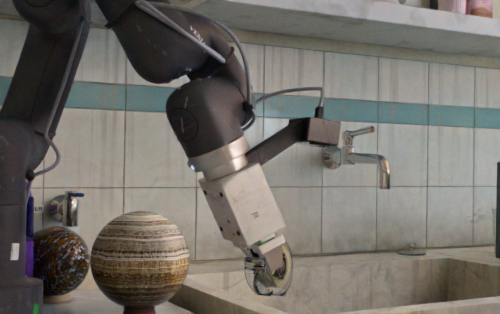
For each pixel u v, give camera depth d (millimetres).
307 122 959
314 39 1710
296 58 1678
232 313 1137
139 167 1498
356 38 1697
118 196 1476
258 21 1509
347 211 1745
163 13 904
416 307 1120
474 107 1945
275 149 958
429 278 1694
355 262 1611
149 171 1508
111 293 1095
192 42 919
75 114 1435
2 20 1370
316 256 1703
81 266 1254
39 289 918
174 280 1103
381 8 1489
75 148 1435
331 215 1723
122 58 1481
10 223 900
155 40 893
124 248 1077
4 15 1379
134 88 1493
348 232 1746
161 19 893
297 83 1679
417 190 1848
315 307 1543
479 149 1950
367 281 1609
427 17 1548
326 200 1717
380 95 1793
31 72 1020
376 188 1789
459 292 1686
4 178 893
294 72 1675
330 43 1731
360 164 1764
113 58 1472
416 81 1847
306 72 1691
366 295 1607
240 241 927
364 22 1501
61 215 1409
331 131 965
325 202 1715
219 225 979
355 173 1757
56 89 1026
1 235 892
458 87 1915
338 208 1733
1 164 890
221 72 955
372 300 1614
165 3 867
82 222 1441
